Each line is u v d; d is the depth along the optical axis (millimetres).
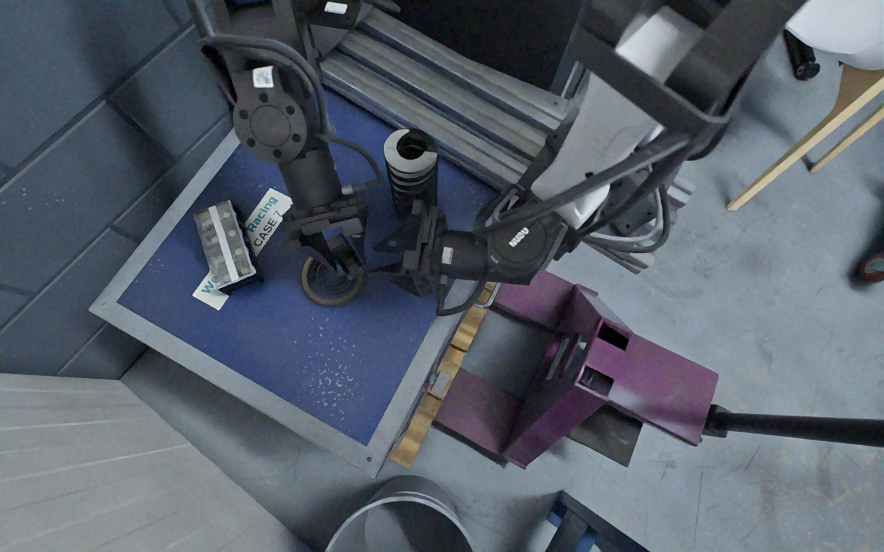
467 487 1058
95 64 656
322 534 1025
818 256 1253
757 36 192
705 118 207
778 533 1028
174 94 795
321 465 1073
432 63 663
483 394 1046
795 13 187
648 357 733
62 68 623
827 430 520
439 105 643
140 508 749
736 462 1077
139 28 679
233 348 558
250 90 295
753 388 1134
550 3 794
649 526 1032
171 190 920
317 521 1034
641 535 1026
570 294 1124
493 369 1148
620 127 263
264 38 310
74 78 643
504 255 344
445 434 1096
